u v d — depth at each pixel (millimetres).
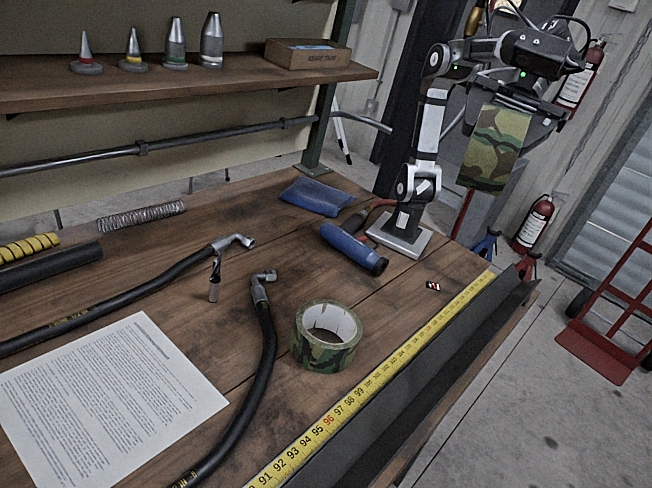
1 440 543
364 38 3505
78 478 527
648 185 2540
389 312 892
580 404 2046
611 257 2769
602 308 2743
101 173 863
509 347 2261
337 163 3650
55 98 570
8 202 761
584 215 2782
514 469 1697
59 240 830
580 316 2449
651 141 2482
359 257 977
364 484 559
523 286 1039
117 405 611
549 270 2981
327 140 4012
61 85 601
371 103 3585
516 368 2148
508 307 949
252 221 1051
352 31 3557
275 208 1121
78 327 701
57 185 810
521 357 2220
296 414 660
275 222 1069
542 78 652
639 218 2618
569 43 574
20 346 635
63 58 687
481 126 561
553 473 1720
